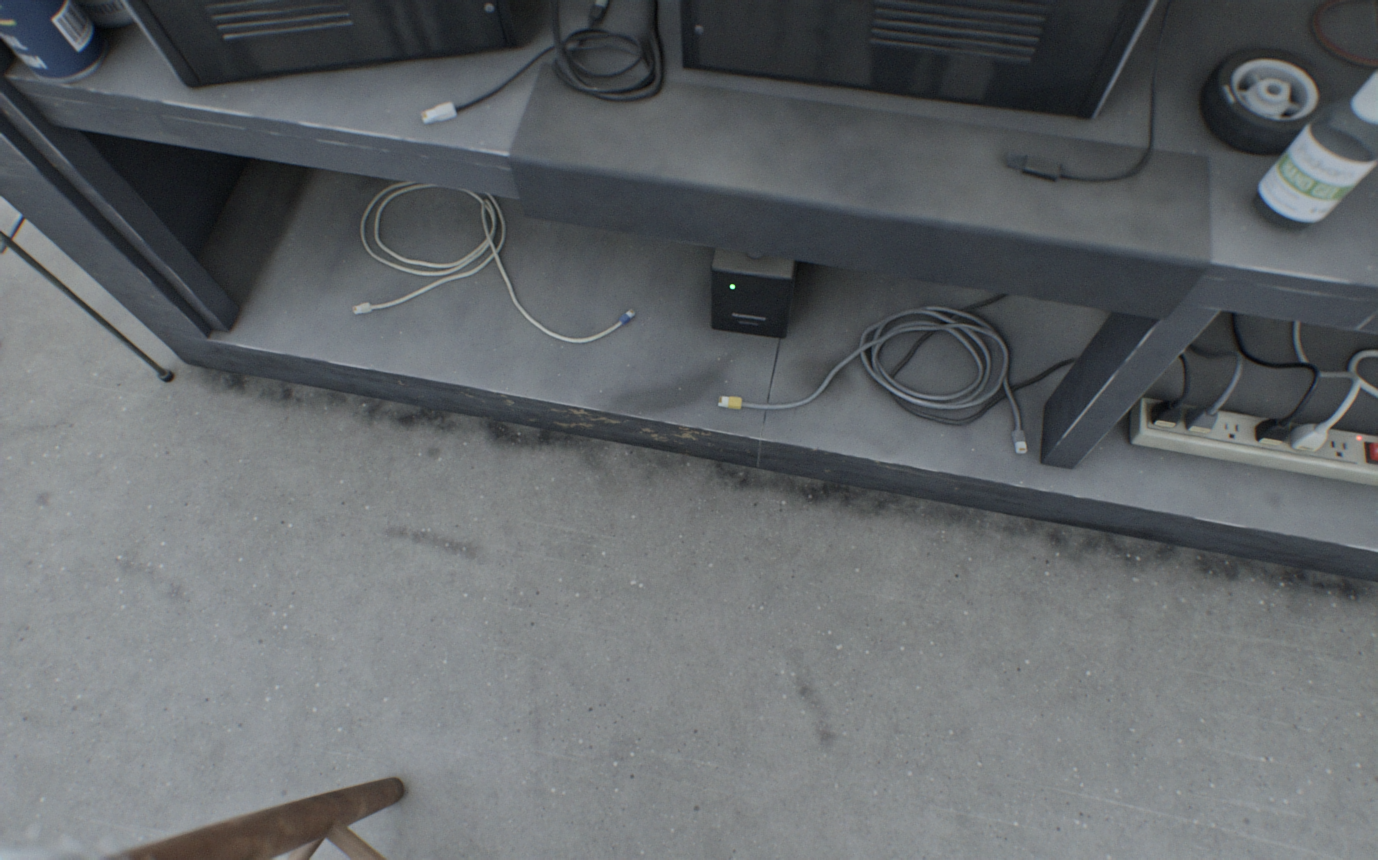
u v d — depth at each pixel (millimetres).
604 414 1132
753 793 1028
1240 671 1071
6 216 1387
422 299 1196
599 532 1160
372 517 1174
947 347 1150
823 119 769
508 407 1177
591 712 1069
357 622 1119
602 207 795
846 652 1091
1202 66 788
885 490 1168
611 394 1133
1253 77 758
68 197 928
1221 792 1018
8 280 1338
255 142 824
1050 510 1118
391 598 1130
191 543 1165
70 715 1081
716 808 1023
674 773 1039
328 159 825
